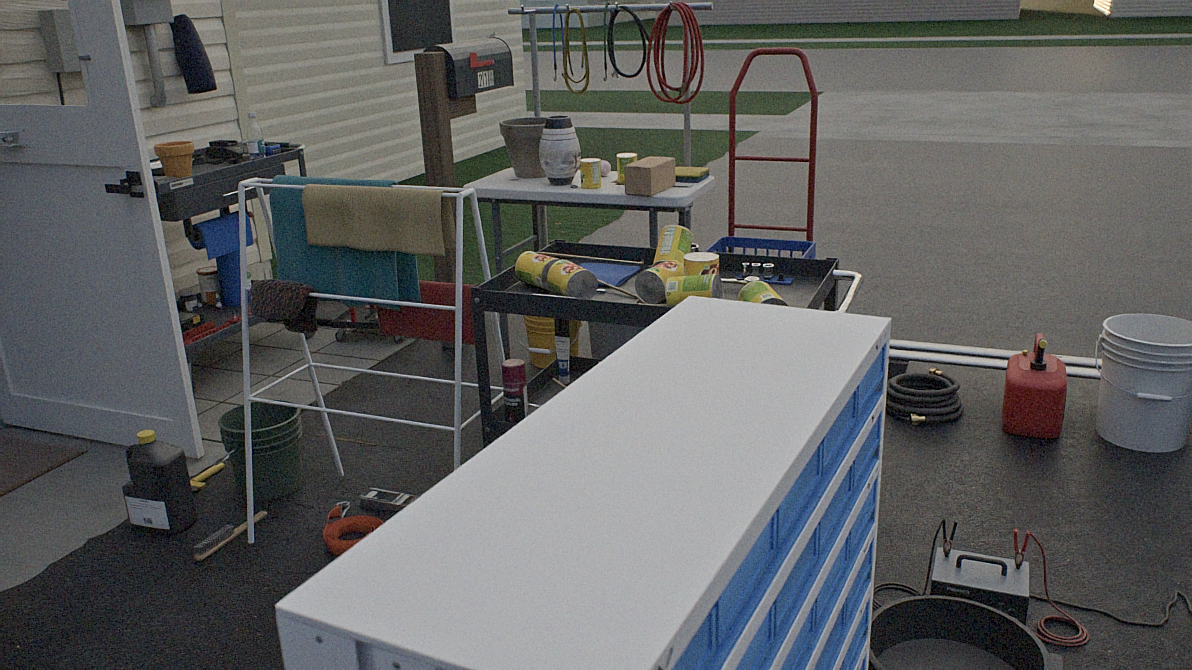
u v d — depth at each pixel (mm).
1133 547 2613
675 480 1056
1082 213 6149
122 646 2363
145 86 4113
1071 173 7345
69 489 3136
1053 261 5172
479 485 1061
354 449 3336
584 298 2179
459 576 898
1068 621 2319
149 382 3264
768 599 1066
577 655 787
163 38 4167
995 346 4038
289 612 858
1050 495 2885
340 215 2497
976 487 2945
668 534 954
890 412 3446
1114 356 3112
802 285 2250
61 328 3343
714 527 963
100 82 2911
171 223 4307
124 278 3152
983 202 6534
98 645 2370
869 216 6271
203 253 4491
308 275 2650
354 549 948
